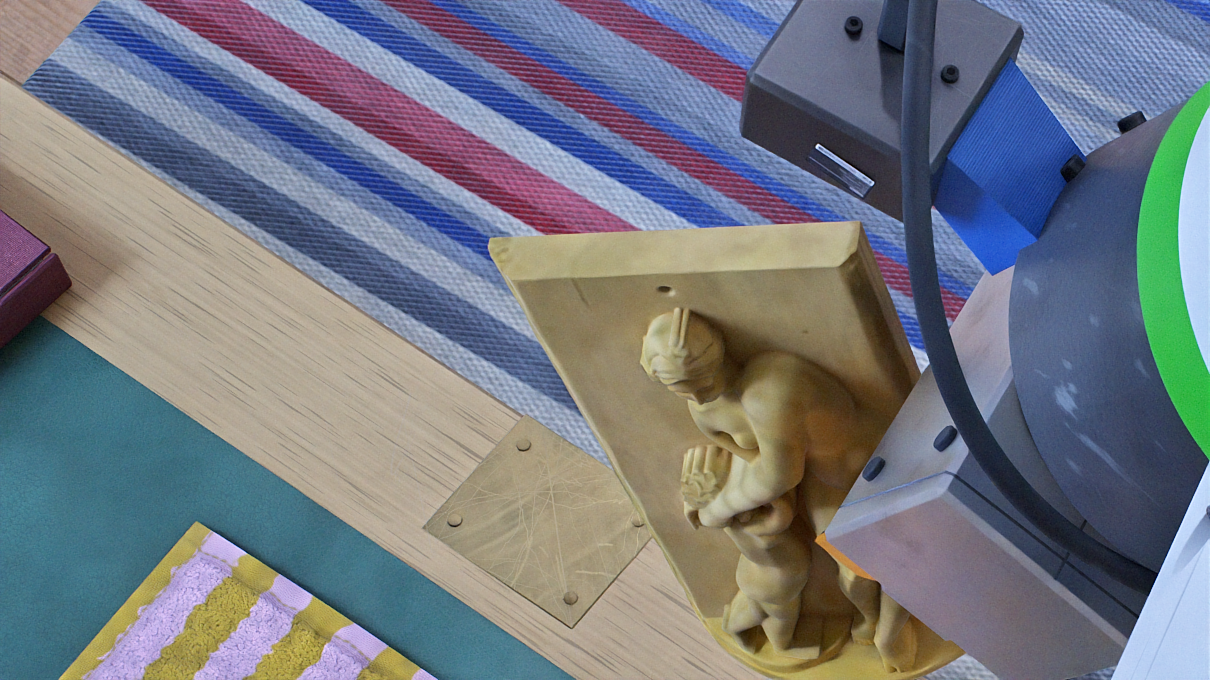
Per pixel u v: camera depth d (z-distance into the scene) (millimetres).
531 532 911
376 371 937
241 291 950
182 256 956
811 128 582
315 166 1858
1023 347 592
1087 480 589
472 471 921
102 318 946
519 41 1900
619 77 1888
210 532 908
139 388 934
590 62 1893
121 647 890
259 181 1853
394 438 926
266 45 1899
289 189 1850
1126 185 570
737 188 1850
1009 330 596
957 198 593
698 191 1849
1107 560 580
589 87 1884
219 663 888
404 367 937
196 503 915
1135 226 560
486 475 920
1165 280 545
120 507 915
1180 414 553
